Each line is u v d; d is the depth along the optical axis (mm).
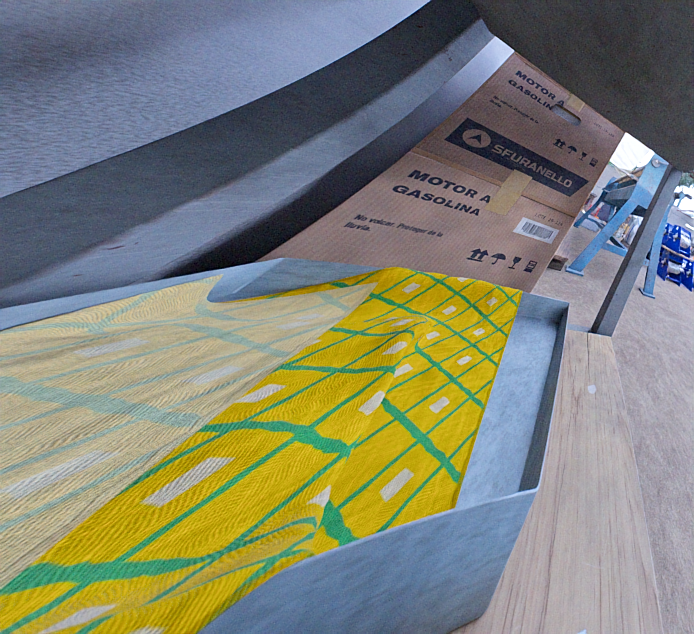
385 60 297
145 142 290
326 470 161
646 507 357
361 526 152
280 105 265
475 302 313
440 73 335
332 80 279
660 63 235
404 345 216
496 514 146
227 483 149
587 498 193
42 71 247
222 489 148
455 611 140
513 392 234
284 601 120
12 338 190
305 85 272
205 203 250
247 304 246
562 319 360
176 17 262
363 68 289
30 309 194
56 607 126
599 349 353
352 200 388
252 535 140
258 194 269
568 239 1479
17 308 191
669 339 878
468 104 465
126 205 238
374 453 174
